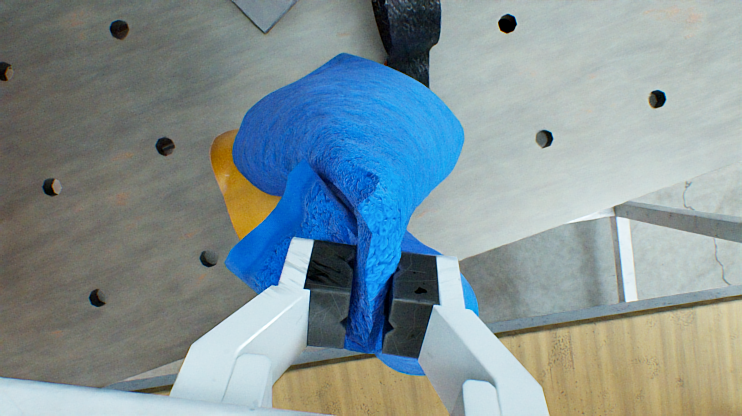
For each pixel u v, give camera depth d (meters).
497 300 1.345
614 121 0.408
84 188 0.403
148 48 0.394
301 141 0.154
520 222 0.414
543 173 0.411
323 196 0.121
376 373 0.481
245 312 0.087
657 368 0.487
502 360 0.084
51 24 0.391
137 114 0.399
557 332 0.482
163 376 0.522
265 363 0.078
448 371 0.094
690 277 1.351
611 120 0.408
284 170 0.174
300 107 0.185
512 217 0.413
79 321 0.413
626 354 0.485
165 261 0.410
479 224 0.413
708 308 0.483
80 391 0.064
